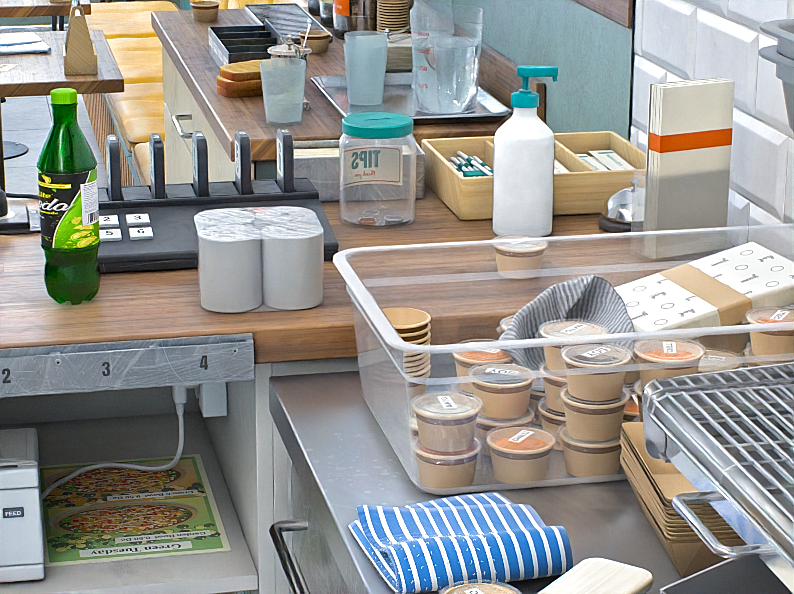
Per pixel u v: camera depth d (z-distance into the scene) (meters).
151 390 2.605
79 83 4.403
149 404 2.610
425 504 1.682
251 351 2.028
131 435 2.540
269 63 3.382
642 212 2.374
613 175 2.470
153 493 2.355
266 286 2.099
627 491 1.755
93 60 4.459
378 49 3.538
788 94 1.386
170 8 7.190
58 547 2.206
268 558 2.137
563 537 1.566
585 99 2.904
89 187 2.072
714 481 1.307
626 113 2.725
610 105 2.791
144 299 2.131
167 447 2.501
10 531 2.095
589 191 2.469
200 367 2.021
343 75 3.422
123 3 7.287
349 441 1.869
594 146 2.687
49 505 2.319
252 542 2.178
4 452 2.120
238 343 2.023
